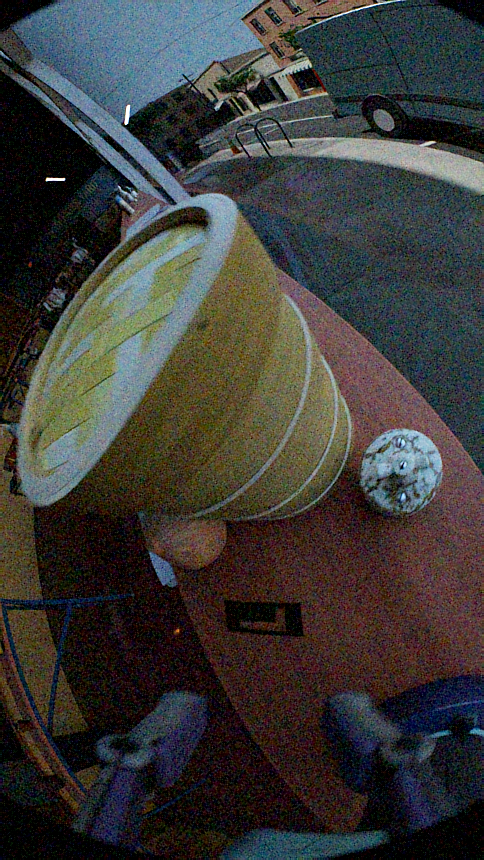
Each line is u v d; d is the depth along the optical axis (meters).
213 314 0.057
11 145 1.712
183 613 1.335
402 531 0.178
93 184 6.917
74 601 1.157
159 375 0.052
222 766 0.620
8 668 0.526
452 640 0.113
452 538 0.153
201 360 0.059
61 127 2.703
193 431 0.067
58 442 0.087
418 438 0.162
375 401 0.230
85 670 1.524
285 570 0.215
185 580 0.262
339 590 0.184
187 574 0.263
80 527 2.206
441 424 0.190
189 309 0.055
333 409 0.162
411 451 0.161
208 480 0.092
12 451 1.923
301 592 0.199
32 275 8.570
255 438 0.094
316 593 0.193
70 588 2.018
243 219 0.072
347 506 0.211
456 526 0.155
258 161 3.728
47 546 2.535
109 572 1.785
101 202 7.747
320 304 0.302
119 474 0.061
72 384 0.092
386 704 0.104
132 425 0.054
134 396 0.053
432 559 0.155
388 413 0.220
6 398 1.764
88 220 8.103
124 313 0.087
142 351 0.073
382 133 2.109
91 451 0.056
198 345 0.057
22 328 4.742
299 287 0.331
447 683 0.087
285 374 0.097
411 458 0.156
